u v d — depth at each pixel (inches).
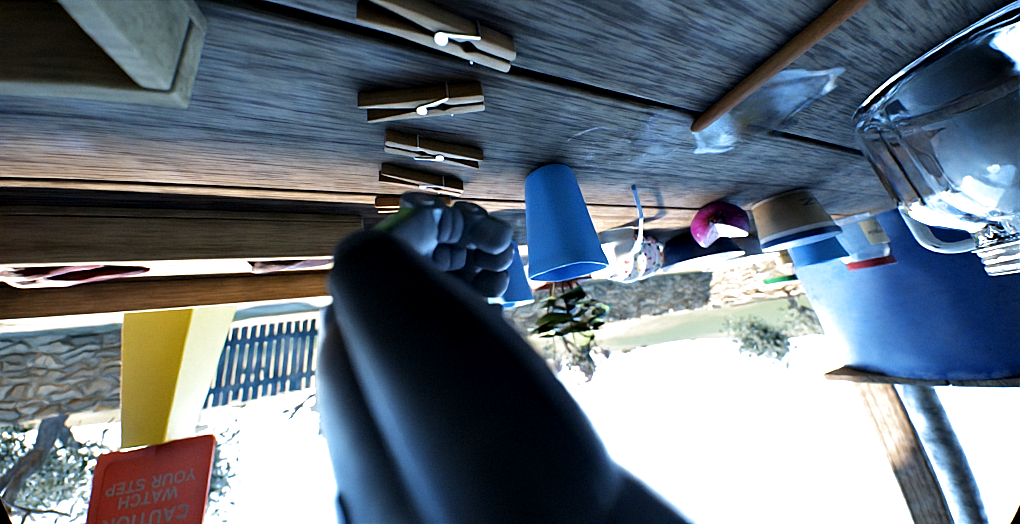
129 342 28.72
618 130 8.90
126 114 5.95
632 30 5.88
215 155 7.39
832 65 7.73
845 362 32.80
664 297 307.92
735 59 7.02
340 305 1.98
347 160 8.29
